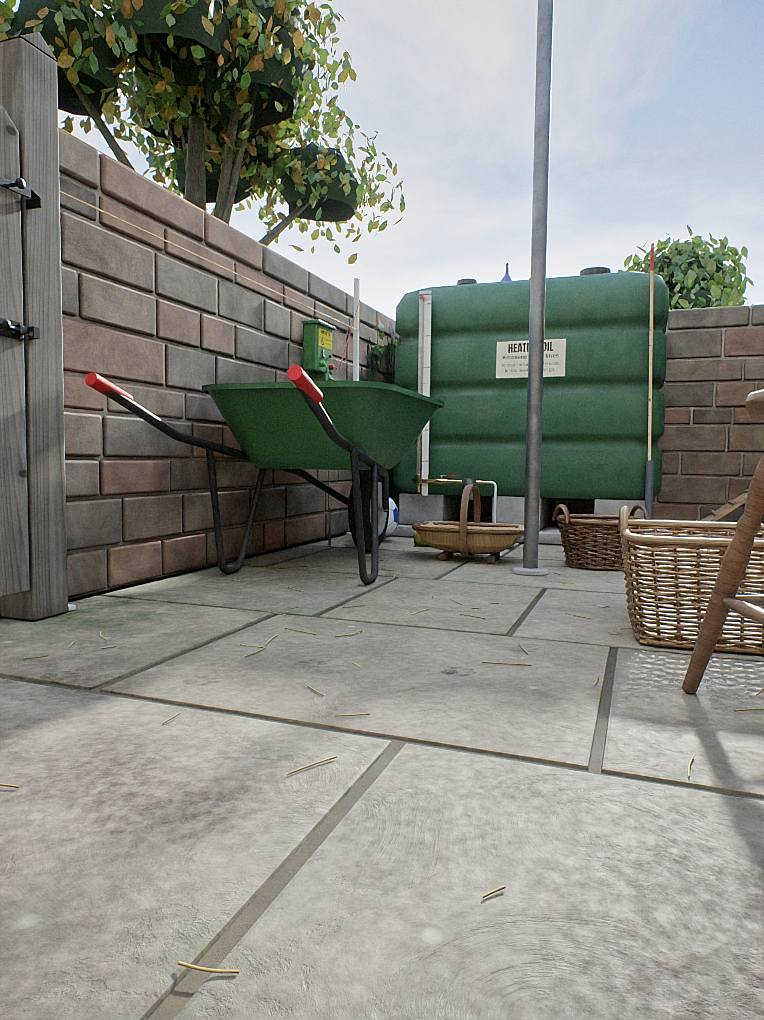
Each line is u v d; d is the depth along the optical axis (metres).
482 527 2.661
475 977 0.492
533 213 2.194
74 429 1.751
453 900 0.577
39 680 1.140
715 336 3.530
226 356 2.390
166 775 0.799
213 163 11.965
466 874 0.614
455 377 3.214
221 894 0.582
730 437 3.531
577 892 0.590
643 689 1.123
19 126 1.452
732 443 3.529
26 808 0.721
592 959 0.511
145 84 9.444
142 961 0.504
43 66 1.493
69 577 1.753
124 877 0.604
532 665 1.246
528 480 2.245
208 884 0.596
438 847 0.656
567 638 1.444
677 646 1.363
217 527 2.099
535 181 2.183
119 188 1.866
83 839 0.664
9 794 0.750
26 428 1.496
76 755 0.850
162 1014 0.462
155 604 1.723
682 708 1.038
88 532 1.807
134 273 1.936
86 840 0.662
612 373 2.975
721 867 0.630
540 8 2.145
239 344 2.447
